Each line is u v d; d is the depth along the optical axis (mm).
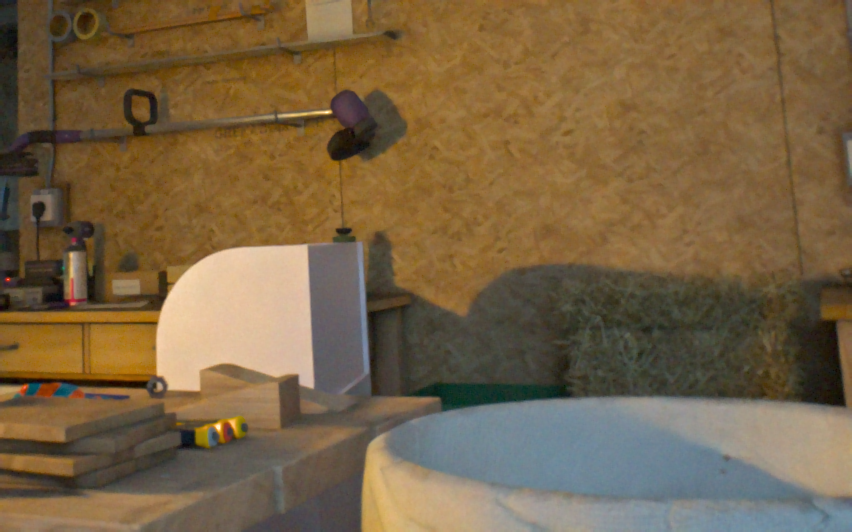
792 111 2745
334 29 3339
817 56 2734
